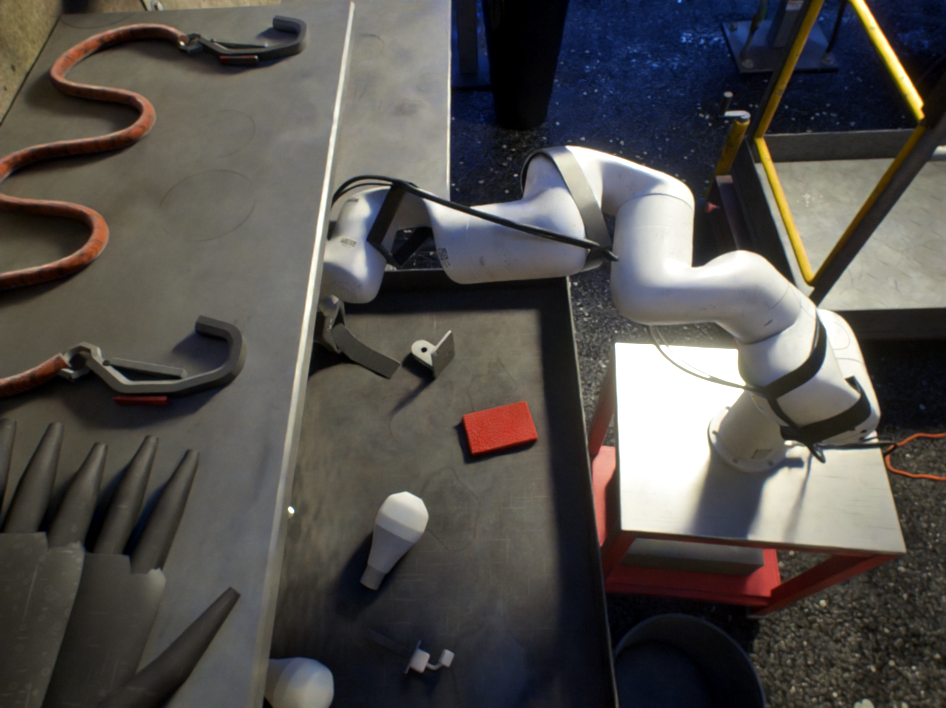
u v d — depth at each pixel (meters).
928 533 1.613
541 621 0.802
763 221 1.721
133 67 0.608
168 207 0.509
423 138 1.159
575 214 0.634
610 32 2.760
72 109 0.579
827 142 1.850
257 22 0.638
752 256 0.672
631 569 1.387
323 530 0.873
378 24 1.350
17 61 0.599
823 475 1.013
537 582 0.826
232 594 0.341
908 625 1.505
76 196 0.520
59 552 0.331
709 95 2.519
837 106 2.454
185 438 0.403
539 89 2.289
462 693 0.764
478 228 0.667
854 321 1.550
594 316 1.997
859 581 1.560
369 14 1.370
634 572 1.383
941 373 1.844
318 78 0.587
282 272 0.469
